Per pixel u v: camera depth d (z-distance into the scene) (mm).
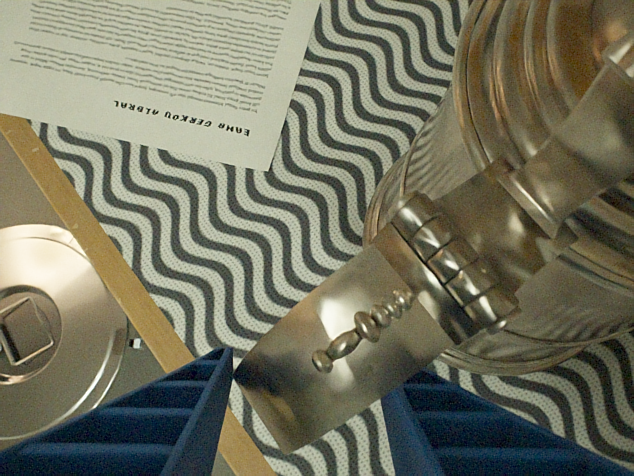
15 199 1251
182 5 304
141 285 264
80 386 763
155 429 89
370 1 297
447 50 286
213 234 267
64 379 767
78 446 76
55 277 808
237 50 294
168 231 269
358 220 264
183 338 254
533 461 76
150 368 912
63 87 295
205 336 254
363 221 263
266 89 286
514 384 238
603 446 229
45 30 306
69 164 283
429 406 102
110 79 294
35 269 814
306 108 282
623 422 231
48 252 821
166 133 283
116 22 304
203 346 252
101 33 303
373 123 277
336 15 296
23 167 1272
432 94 279
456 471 76
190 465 80
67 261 815
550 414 234
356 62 288
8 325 808
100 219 273
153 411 89
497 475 76
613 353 239
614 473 72
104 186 278
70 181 280
